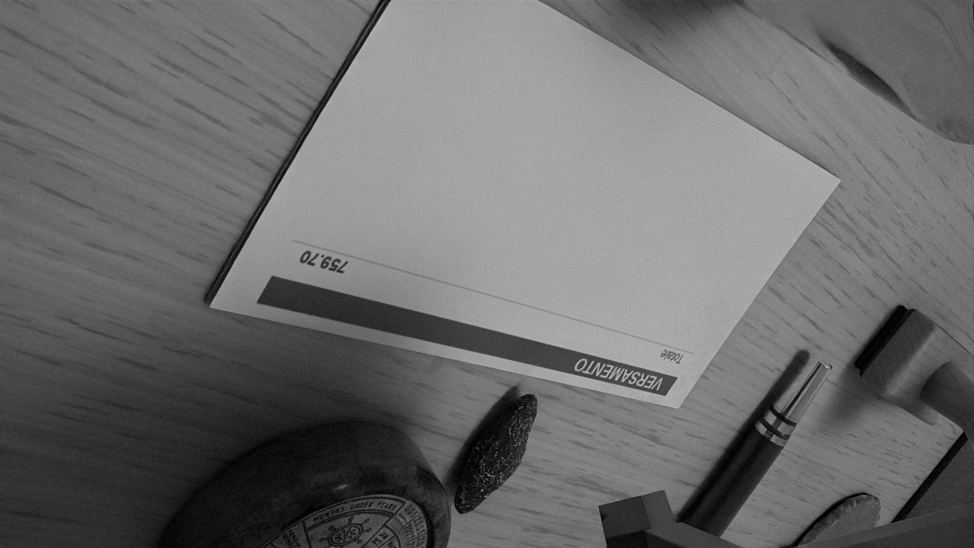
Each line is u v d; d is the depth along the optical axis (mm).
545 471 348
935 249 412
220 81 215
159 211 223
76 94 200
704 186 312
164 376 246
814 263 369
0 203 203
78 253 218
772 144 318
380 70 232
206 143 220
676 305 336
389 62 232
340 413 283
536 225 284
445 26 234
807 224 350
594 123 275
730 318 355
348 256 255
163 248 228
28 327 220
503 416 315
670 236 316
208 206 229
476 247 276
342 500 272
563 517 368
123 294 229
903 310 418
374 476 275
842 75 322
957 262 428
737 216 328
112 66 201
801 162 330
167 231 226
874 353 419
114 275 225
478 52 243
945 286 434
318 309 258
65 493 248
